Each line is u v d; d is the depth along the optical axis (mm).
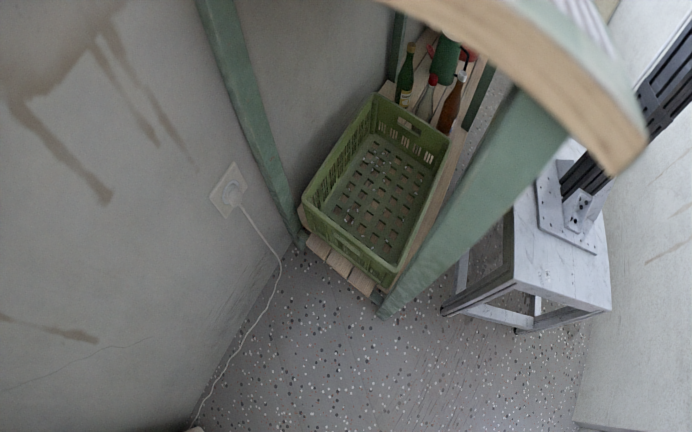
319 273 909
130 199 282
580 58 65
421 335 824
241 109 378
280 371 786
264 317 852
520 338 789
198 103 339
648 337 402
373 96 774
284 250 923
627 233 686
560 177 475
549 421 646
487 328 816
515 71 93
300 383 773
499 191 163
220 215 514
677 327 285
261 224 696
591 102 70
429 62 1088
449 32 105
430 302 863
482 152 166
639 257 567
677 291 321
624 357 489
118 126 223
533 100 102
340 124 875
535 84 89
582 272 406
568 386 684
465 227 220
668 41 405
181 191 382
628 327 522
